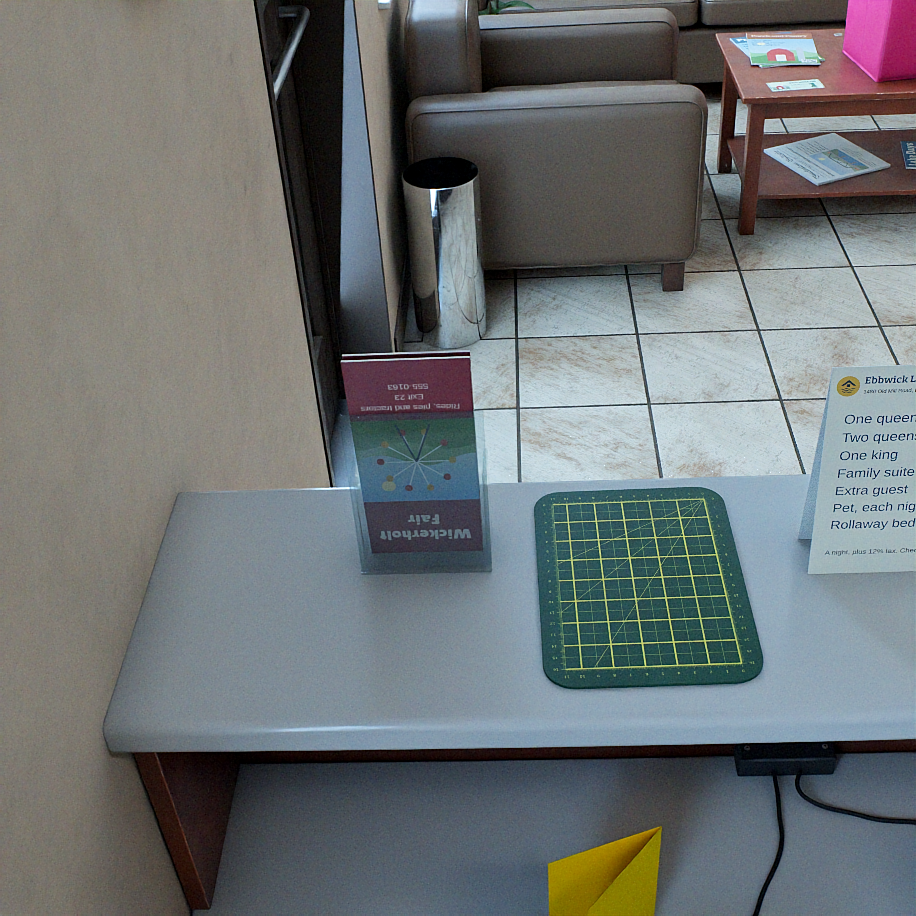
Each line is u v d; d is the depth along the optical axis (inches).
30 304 32.63
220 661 38.93
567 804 48.19
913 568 40.18
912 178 145.60
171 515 44.97
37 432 32.88
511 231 131.49
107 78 39.23
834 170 147.67
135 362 41.44
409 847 47.04
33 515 32.44
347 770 50.18
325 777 49.96
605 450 114.75
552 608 39.77
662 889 44.91
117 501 39.20
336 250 113.70
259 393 60.77
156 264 44.13
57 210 34.71
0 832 29.69
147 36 43.64
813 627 38.53
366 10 109.13
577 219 130.50
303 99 104.03
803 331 129.14
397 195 132.37
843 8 168.16
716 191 156.65
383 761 50.63
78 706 35.21
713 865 45.57
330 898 45.46
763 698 36.37
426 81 126.34
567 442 116.09
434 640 39.11
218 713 37.20
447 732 36.53
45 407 33.48
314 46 101.61
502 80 146.81
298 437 70.84
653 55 144.54
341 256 114.08
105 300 38.59
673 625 38.82
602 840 46.76
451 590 40.90
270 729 36.79
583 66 145.48
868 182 145.37
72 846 34.32
